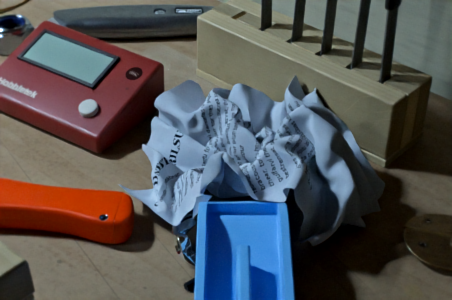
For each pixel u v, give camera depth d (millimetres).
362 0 582
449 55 677
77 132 605
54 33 664
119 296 504
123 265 524
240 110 603
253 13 670
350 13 722
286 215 502
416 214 567
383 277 521
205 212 504
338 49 631
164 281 514
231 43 652
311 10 748
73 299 501
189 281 509
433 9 669
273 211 525
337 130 552
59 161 602
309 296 508
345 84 596
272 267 491
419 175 600
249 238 509
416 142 630
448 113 660
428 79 602
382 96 583
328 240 546
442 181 595
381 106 583
